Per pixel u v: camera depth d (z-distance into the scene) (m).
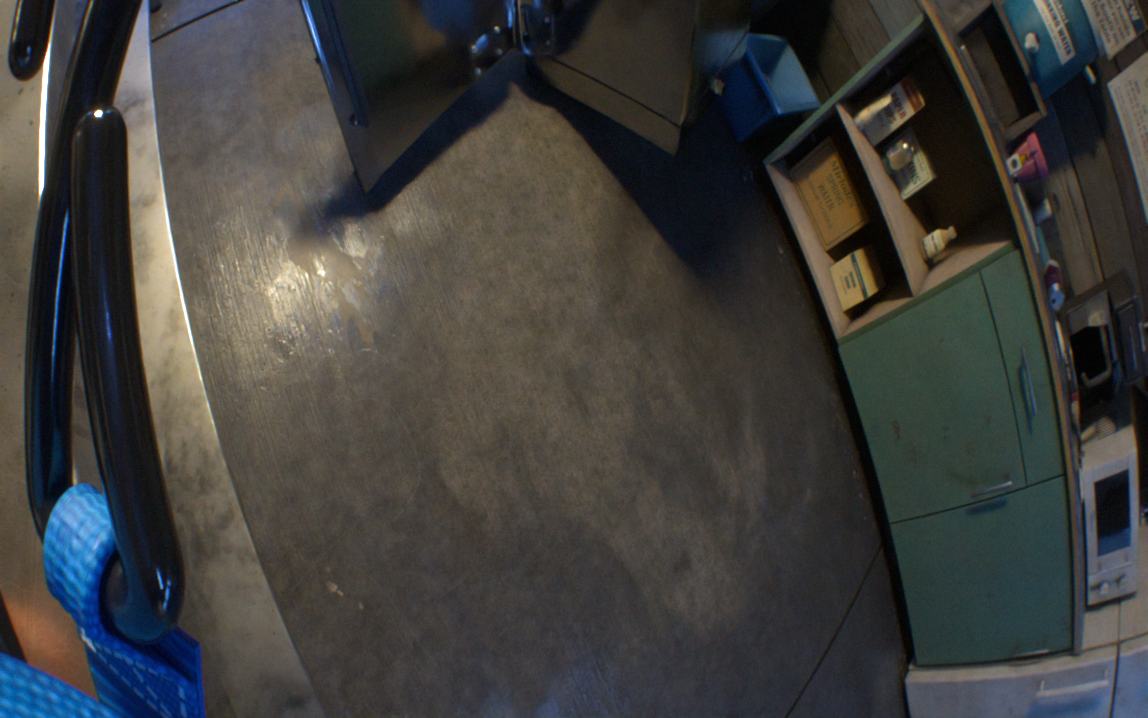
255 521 0.852
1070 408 0.805
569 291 1.230
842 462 1.535
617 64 1.101
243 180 0.974
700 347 1.359
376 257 1.062
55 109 0.130
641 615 1.117
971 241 1.156
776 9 1.739
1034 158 0.827
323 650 0.849
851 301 1.500
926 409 1.237
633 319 1.287
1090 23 0.472
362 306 1.028
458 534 1.004
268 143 1.013
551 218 1.258
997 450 1.012
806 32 1.664
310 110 1.070
